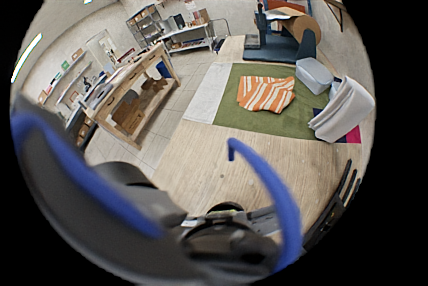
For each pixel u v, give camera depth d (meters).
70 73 1.811
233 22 2.268
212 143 0.329
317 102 0.248
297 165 0.189
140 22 3.131
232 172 0.256
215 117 0.383
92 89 2.173
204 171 0.283
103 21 2.231
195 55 2.895
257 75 0.437
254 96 0.372
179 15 2.479
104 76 2.441
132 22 2.851
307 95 0.282
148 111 1.687
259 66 0.469
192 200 0.238
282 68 0.410
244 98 0.382
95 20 1.964
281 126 0.274
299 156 0.199
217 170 0.273
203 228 0.057
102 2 1.611
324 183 0.104
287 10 0.304
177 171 0.306
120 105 1.568
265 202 0.172
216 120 0.374
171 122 1.661
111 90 1.051
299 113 0.267
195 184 0.266
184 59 2.954
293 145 0.226
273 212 0.079
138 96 2.016
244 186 0.221
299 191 0.143
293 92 0.317
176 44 2.981
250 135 0.301
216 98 0.435
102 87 1.044
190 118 0.416
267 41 0.569
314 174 0.143
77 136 2.031
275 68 0.426
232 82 0.461
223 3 1.931
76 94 2.138
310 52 0.293
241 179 0.236
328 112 0.124
